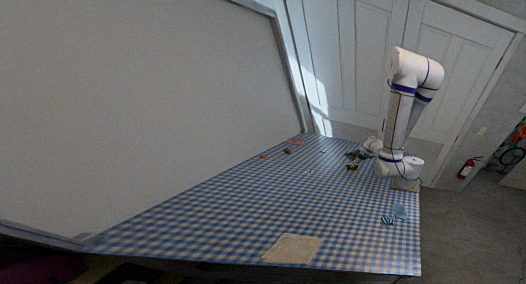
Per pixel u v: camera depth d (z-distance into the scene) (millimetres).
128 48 588
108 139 593
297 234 805
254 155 1221
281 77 1294
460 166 2389
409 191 1317
